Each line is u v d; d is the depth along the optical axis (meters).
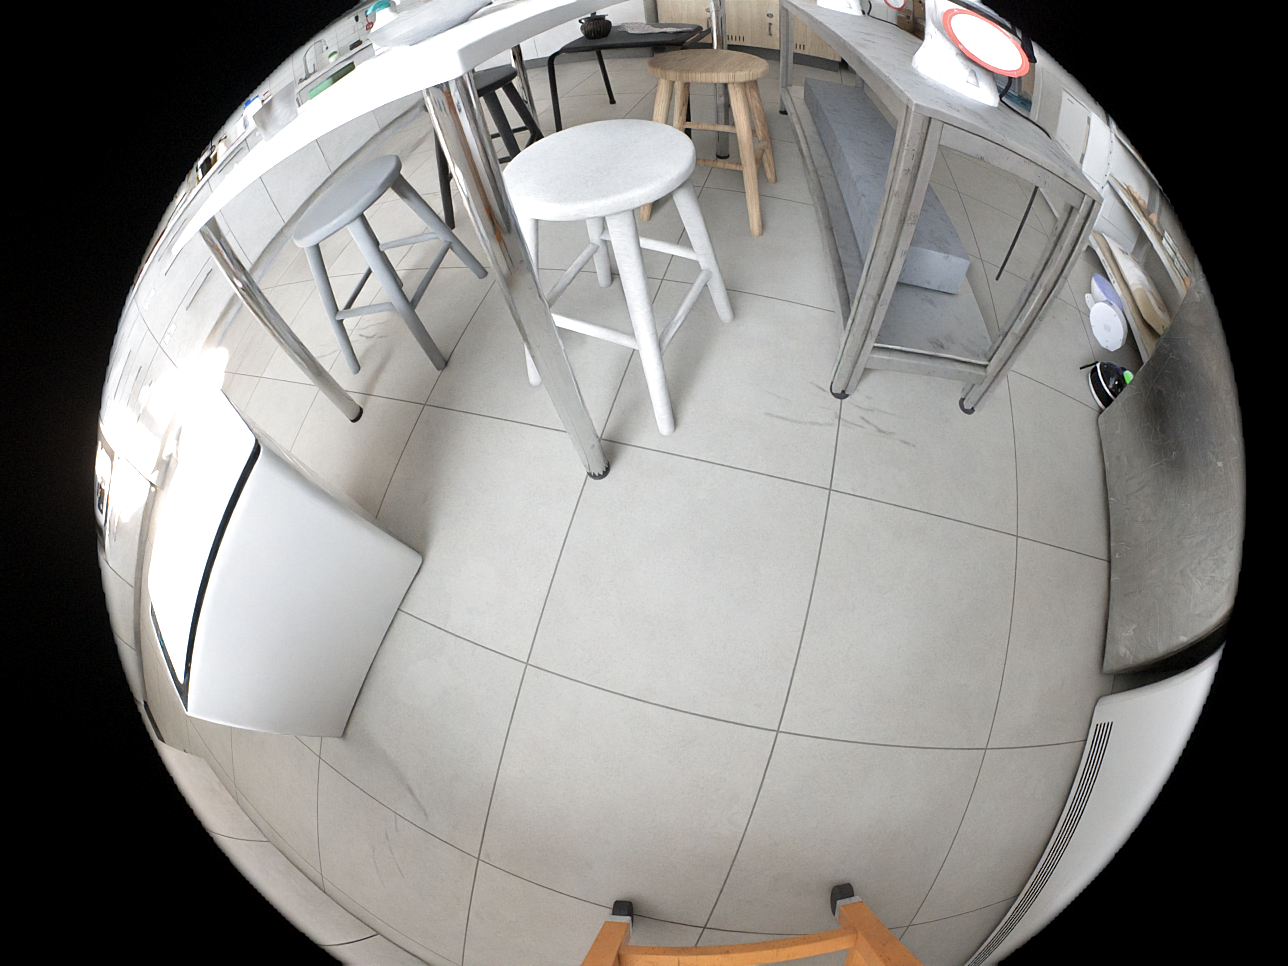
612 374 0.937
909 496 0.809
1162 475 0.500
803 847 0.598
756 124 0.961
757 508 0.820
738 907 0.557
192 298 0.882
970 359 0.736
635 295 0.637
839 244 0.851
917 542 0.777
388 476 0.891
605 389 0.925
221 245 0.388
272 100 0.174
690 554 0.799
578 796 0.657
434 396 0.954
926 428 0.856
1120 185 0.628
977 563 0.752
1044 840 0.488
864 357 0.761
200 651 0.327
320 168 1.336
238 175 0.199
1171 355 0.436
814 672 0.714
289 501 0.472
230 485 0.372
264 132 0.223
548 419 0.909
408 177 1.414
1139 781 0.264
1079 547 0.735
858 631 0.732
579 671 0.738
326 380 0.812
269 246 1.314
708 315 0.979
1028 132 0.339
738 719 0.695
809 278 1.010
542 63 1.865
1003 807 0.561
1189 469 0.393
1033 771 0.577
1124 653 0.524
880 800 0.616
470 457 0.892
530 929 0.539
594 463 0.801
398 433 0.928
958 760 0.622
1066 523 0.758
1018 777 0.580
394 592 0.754
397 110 1.593
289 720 0.528
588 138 0.572
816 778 0.646
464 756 0.685
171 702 0.649
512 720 0.709
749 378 0.915
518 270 0.419
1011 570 0.739
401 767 0.672
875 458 0.840
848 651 0.721
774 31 1.496
